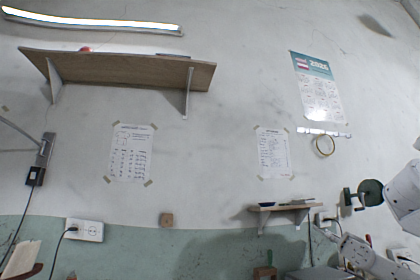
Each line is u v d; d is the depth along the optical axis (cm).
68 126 88.6
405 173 41.0
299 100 129.9
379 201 94.1
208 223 88.6
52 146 82.6
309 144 118.4
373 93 160.9
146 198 86.5
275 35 151.9
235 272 82.1
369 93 158.7
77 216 75.1
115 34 116.6
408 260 95.3
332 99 139.7
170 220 83.4
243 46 136.9
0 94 84.9
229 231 89.3
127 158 91.0
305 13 183.3
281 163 108.9
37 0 113.3
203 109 110.2
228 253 85.1
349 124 134.9
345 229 102.5
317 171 112.6
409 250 103.1
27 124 83.0
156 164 93.4
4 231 65.9
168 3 139.2
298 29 165.4
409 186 39.6
